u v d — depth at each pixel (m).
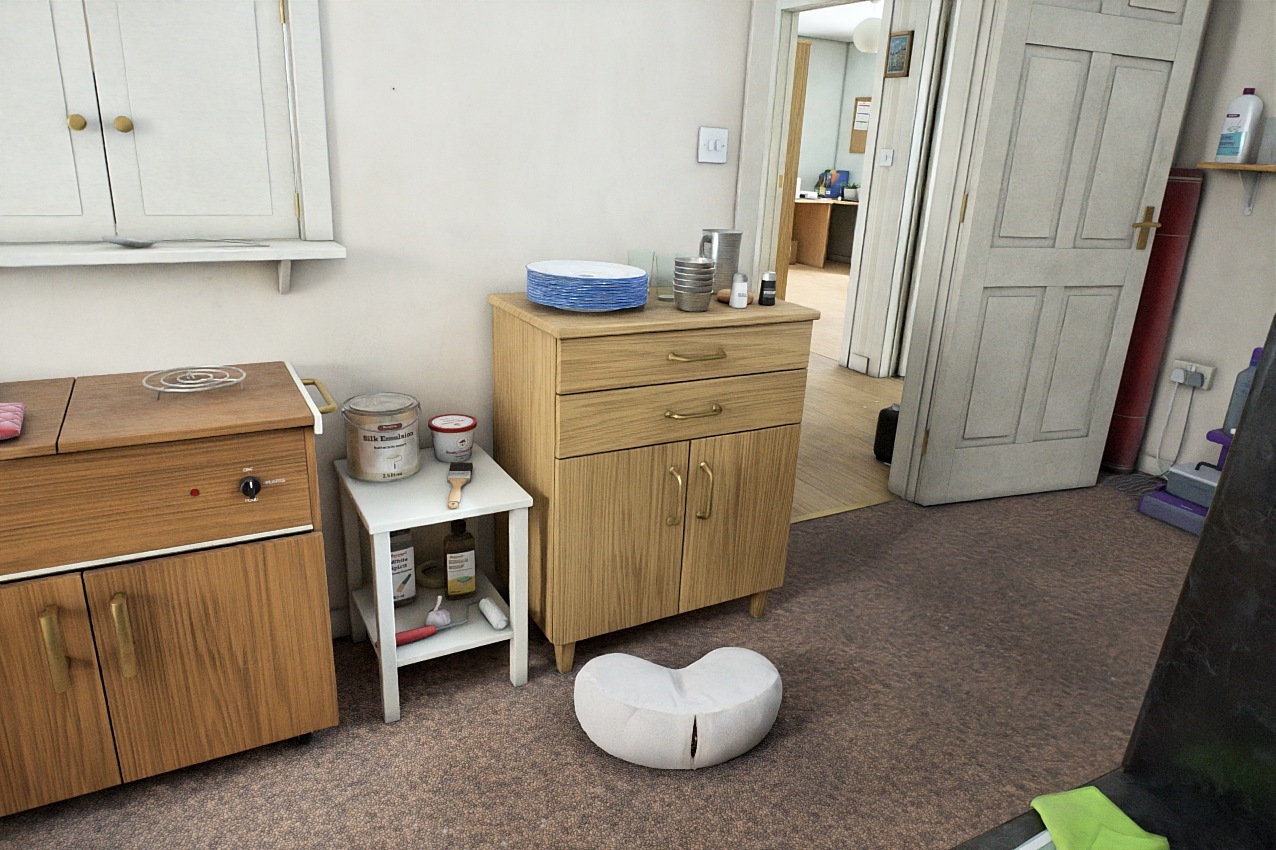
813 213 9.224
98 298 1.587
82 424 1.314
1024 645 2.146
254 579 1.444
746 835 1.505
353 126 1.718
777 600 2.308
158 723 1.436
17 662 1.296
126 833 1.438
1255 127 2.856
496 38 1.807
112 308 1.603
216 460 1.373
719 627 2.163
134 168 1.556
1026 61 2.538
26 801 1.365
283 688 1.532
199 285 1.666
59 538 1.291
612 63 1.954
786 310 1.925
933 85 4.257
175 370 1.629
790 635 2.142
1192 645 0.956
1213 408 3.181
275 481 1.431
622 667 1.757
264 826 1.469
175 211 1.608
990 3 2.495
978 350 2.834
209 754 1.499
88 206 1.538
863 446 3.577
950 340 2.775
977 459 2.981
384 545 1.620
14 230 1.493
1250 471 0.899
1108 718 1.873
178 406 1.421
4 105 1.431
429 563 2.065
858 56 9.215
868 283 4.693
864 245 4.685
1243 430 0.909
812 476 3.214
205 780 1.566
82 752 1.387
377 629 1.686
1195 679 0.952
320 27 1.634
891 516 2.888
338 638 2.032
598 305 1.734
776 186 5.400
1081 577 2.520
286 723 1.557
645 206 2.111
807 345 1.968
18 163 1.465
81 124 1.473
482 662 1.968
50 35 1.434
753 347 1.889
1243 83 2.959
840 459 3.409
